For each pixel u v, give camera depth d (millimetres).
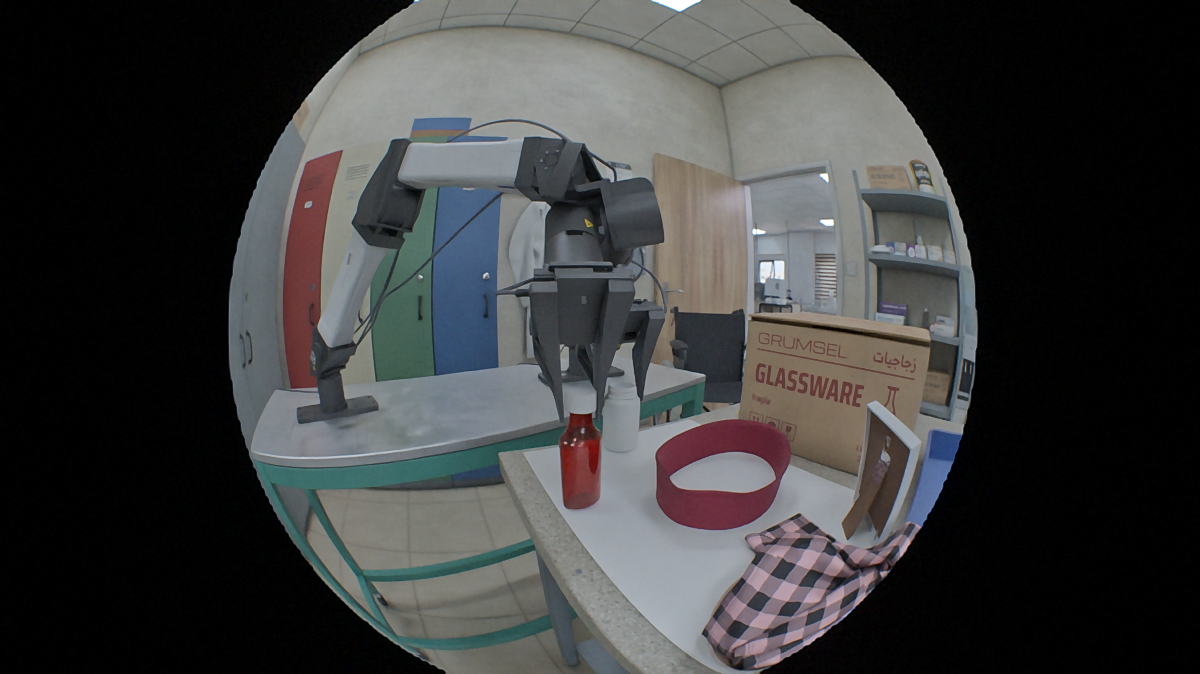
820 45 1058
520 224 1943
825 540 153
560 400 280
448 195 1332
